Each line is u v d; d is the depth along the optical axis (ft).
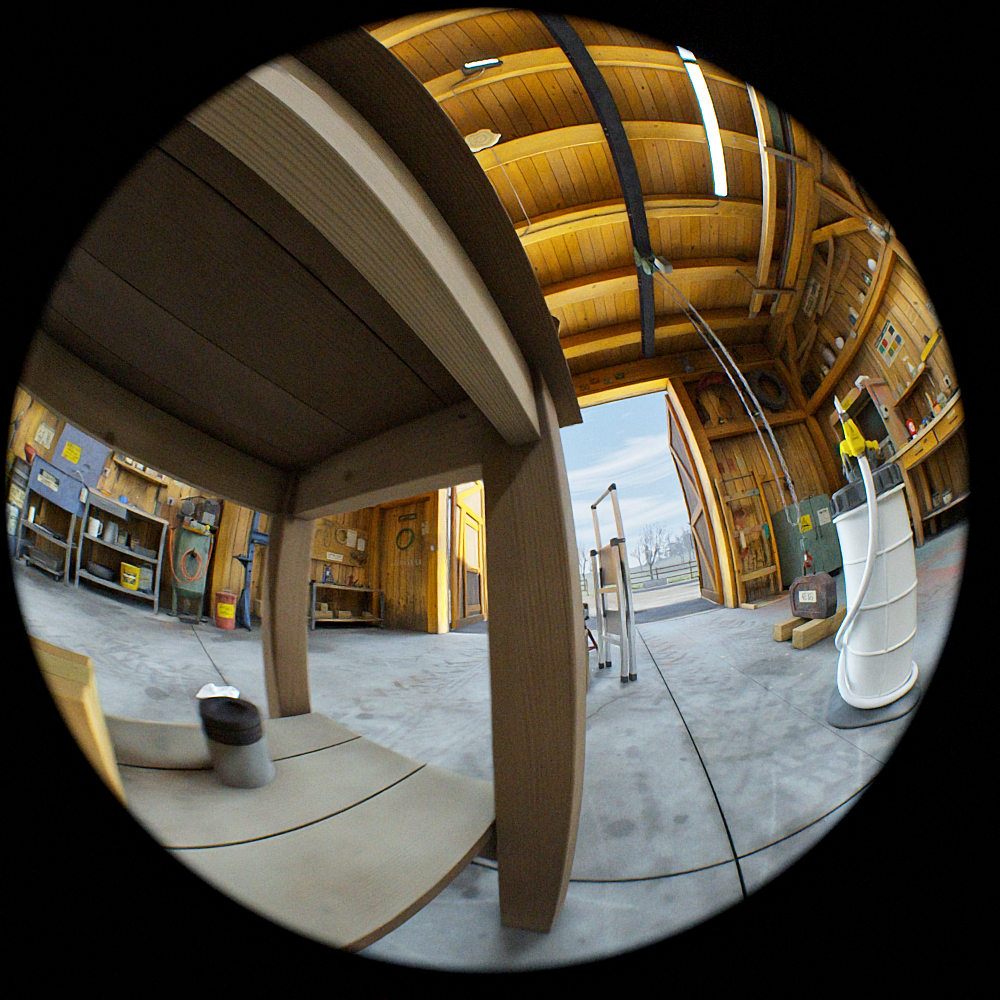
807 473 6.531
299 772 0.505
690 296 7.866
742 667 2.404
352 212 0.206
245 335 0.575
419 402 1.032
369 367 0.832
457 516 15.615
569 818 0.354
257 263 0.380
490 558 0.727
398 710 2.991
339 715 2.486
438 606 11.789
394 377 0.892
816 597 2.028
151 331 0.349
